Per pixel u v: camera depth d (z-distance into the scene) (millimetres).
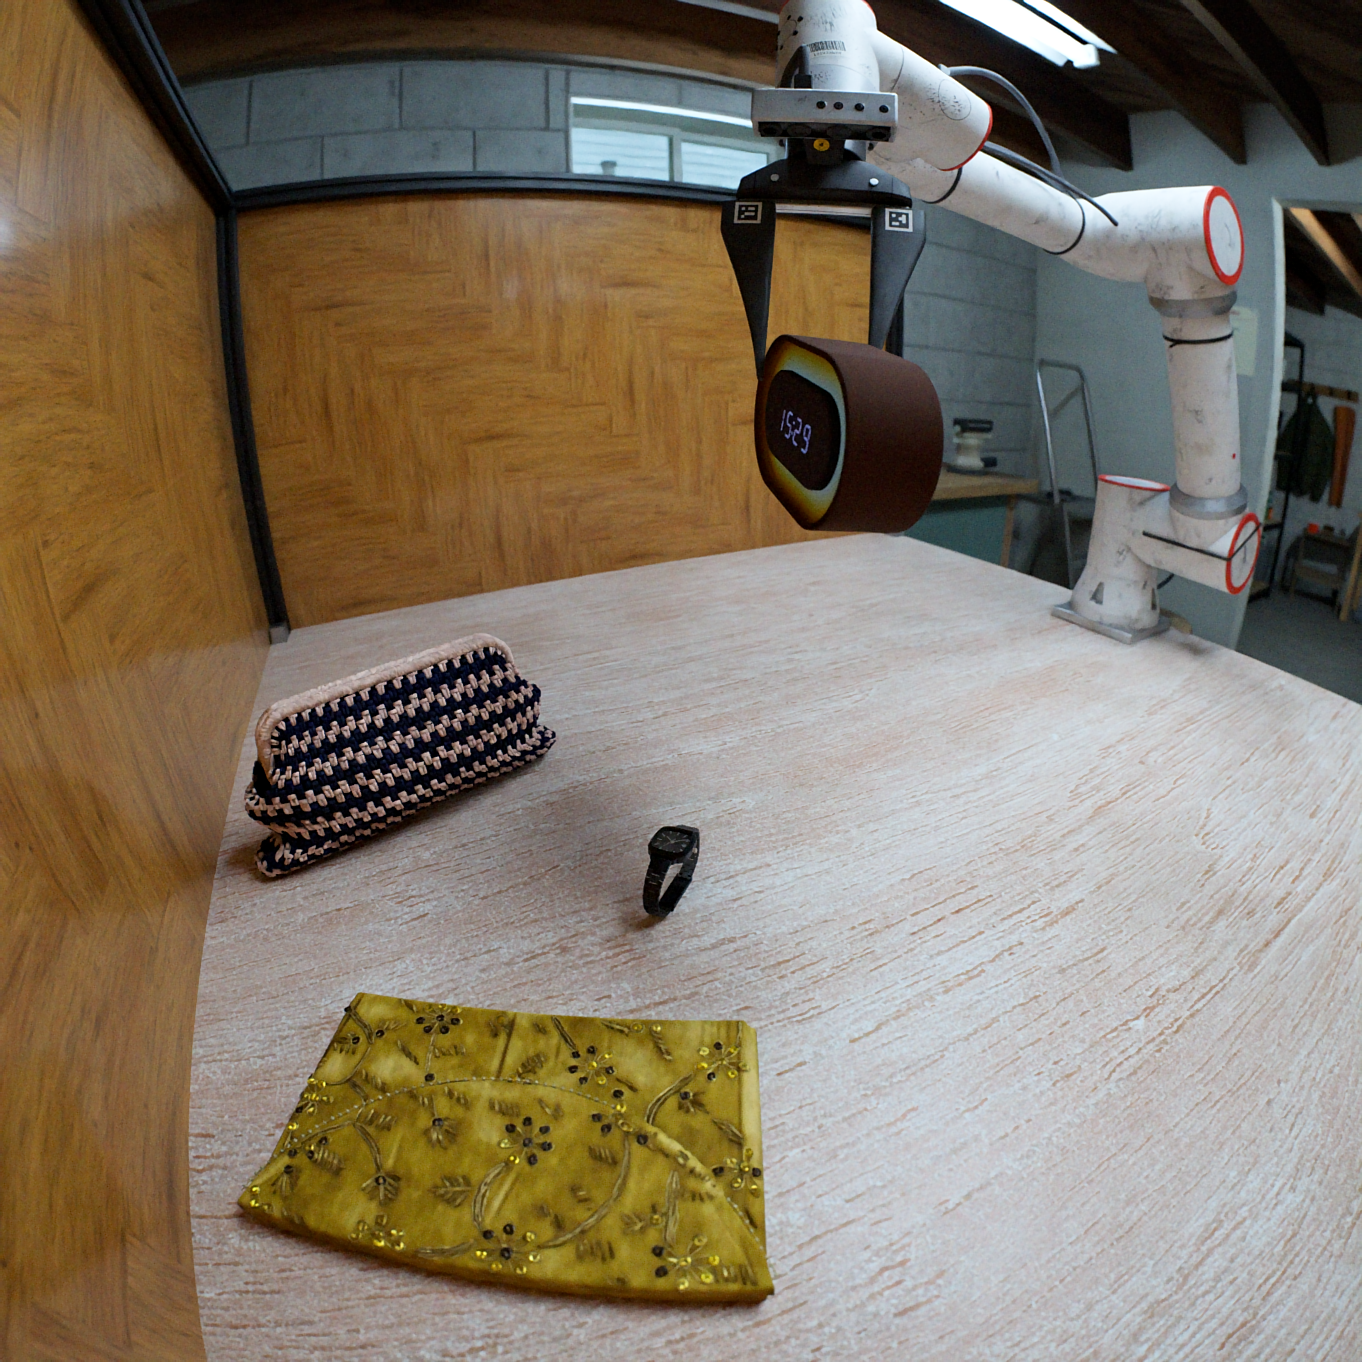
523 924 436
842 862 489
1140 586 859
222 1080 291
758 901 455
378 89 1230
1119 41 984
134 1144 195
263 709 741
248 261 776
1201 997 321
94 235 311
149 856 345
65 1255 104
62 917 219
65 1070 172
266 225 767
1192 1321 140
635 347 1105
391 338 923
